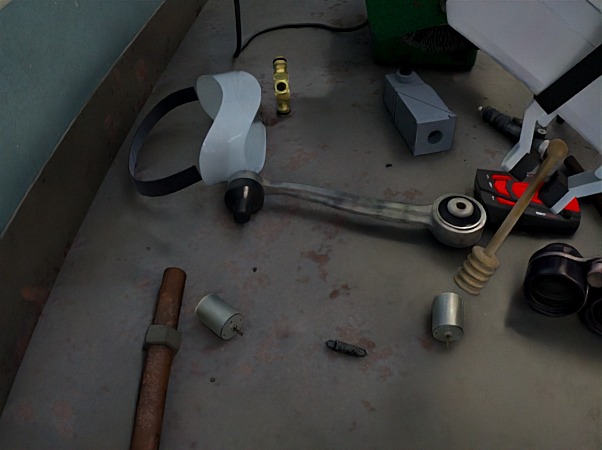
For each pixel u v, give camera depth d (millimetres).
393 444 317
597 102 213
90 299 412
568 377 340
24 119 415
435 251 435
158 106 570
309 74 662
